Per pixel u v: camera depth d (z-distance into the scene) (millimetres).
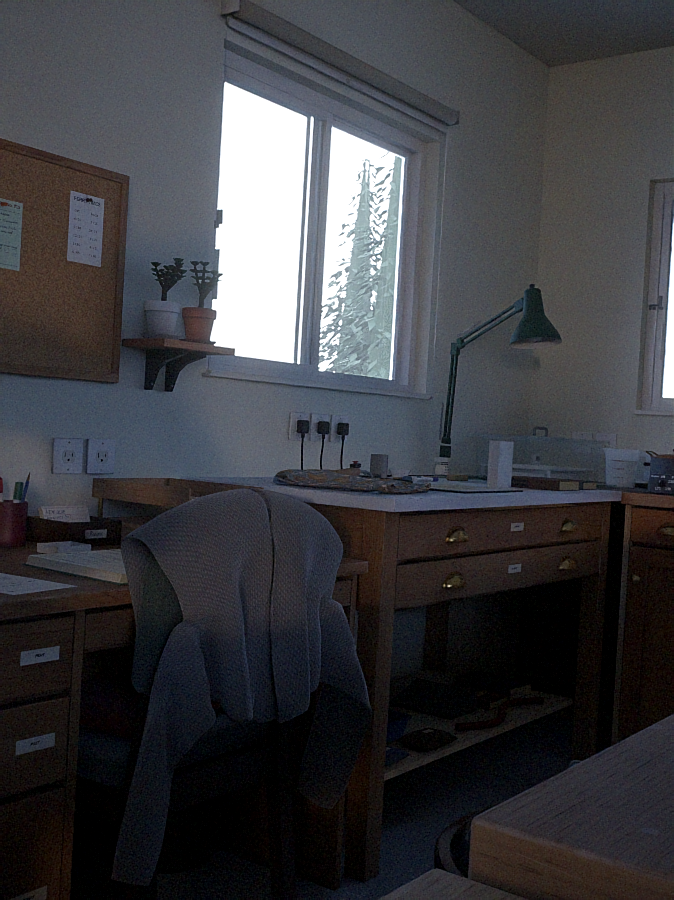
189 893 2324
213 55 2809
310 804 2422
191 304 2794
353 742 2017
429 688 3289
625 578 3468
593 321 4211
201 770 1895
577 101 4272
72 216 2452
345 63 3168
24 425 2397
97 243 2514
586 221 4238
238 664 1734
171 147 2707
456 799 3022
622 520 4112
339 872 2388
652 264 4124
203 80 2784
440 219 3746
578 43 4070
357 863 2437
